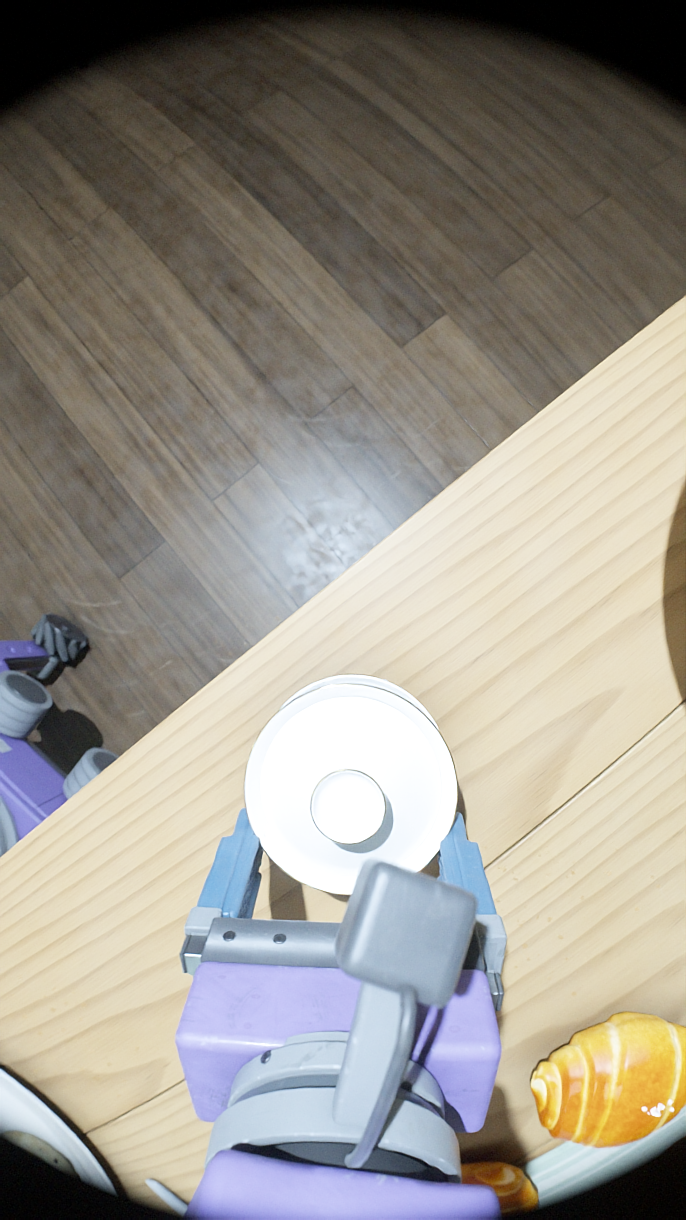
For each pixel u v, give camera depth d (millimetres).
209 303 1101
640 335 315
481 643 314
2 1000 321
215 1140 120
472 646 314
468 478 317
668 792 306
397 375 1078
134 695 1084
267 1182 98
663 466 312
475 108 1089
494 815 311
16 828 677
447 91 1093
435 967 101
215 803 318
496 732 312
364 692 253
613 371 315
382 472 1074
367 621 317
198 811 319
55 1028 319
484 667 313
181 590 1085
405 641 316
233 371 1094
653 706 308
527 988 306
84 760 746
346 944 103
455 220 1083
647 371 314
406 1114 119
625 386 314
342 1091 113
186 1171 312
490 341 1072
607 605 311
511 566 314
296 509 1080
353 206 1094
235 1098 136
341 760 242
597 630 311
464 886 214
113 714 1085
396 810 243
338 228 1093
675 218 1061
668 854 305
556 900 307
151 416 1099
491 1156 303
